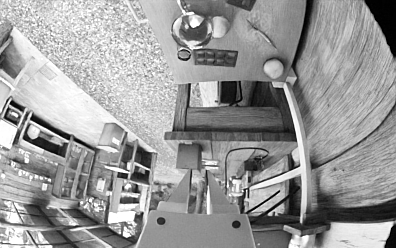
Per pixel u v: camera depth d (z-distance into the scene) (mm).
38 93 1667
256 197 957
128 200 3252
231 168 829
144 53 1047
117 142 2444
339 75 150
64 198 3127
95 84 1477
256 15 217
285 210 418
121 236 3288
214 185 141
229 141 454
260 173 933
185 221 88
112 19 749
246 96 1042
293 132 395
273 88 495
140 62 1165
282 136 390
